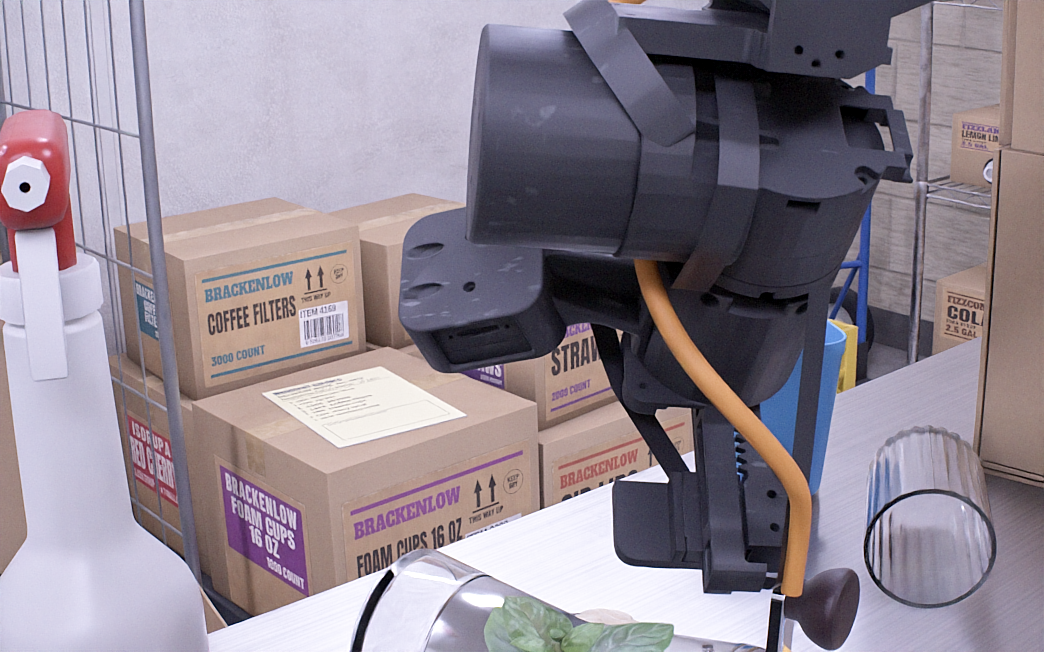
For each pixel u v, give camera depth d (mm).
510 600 438
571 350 2285
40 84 2428
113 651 504
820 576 504
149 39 2543
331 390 2267
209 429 2209
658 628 438
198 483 2330
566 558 777
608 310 455
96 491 509
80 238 2546
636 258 409
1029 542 771
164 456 2413
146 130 1908
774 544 452
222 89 2664
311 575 2066
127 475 2568
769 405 802
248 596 2243
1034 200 793
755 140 384
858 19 367
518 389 2276
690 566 463
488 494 2173
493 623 455
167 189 2638
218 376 2325
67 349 491
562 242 401
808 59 369
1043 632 679
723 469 458
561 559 776
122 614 508
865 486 852
